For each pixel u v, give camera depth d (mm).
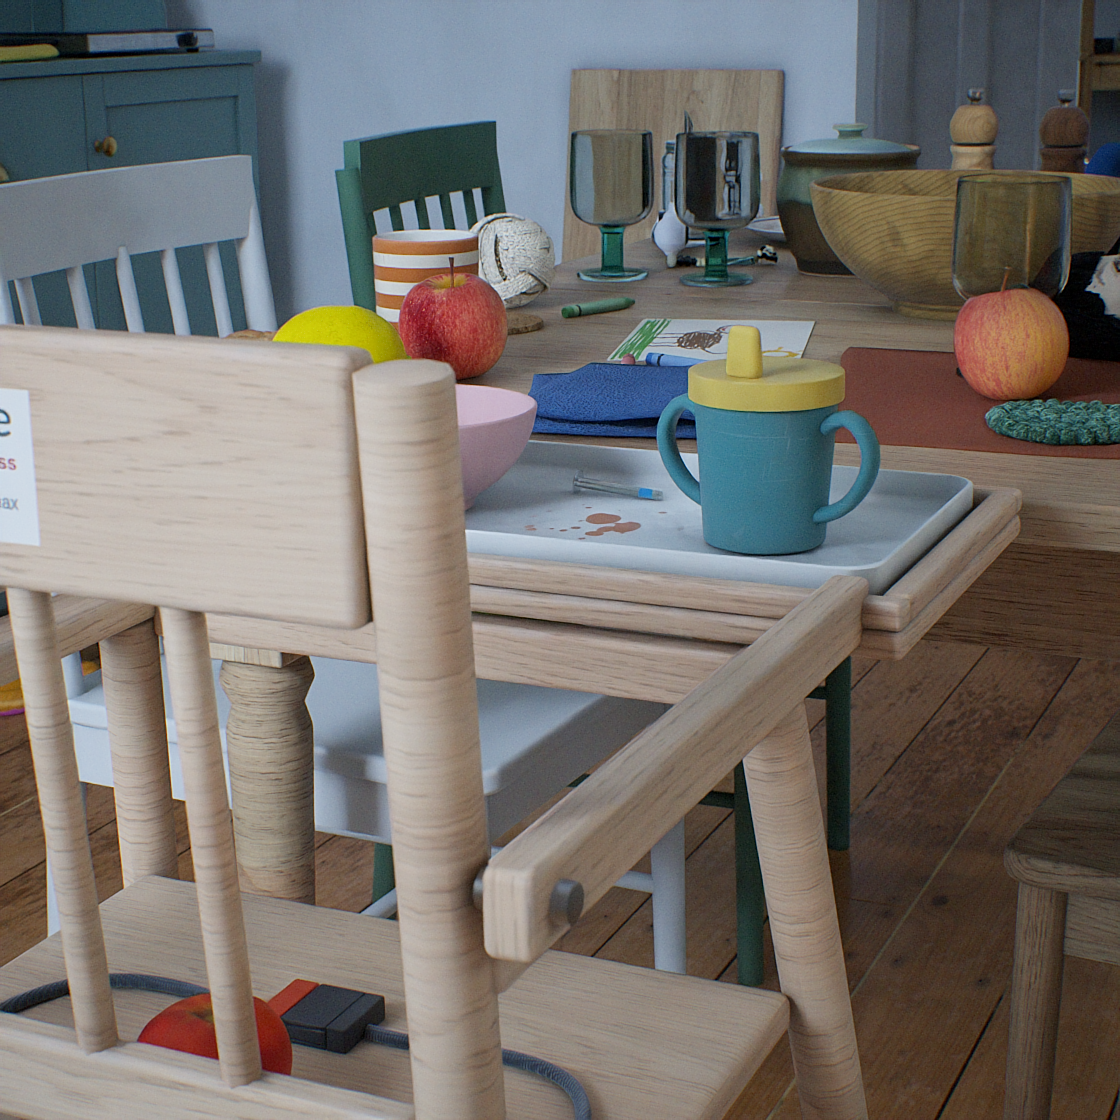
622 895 2469
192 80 3737
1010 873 1441
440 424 599
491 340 1531
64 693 702
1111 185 1853
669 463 1085
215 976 705
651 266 2180
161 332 3738
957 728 3013
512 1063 928
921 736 2982
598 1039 955
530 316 1811
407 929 656
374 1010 965
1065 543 1164
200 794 680
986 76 6111
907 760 2890
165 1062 735
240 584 640
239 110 3886
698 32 3744
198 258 3822
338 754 1643
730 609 955
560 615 992
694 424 1348
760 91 3691
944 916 2403
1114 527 1150
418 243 1579
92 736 1773
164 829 1139
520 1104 900
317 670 1838
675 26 3759
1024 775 2830
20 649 691
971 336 1422
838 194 1763
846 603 906
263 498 629
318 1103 707
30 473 662
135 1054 741
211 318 3879
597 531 1091
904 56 6193
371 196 2235
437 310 1514
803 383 1012
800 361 1068
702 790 755
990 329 1412
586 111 3827
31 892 2497
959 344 1434
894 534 1082
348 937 1062
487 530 1100
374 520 610
